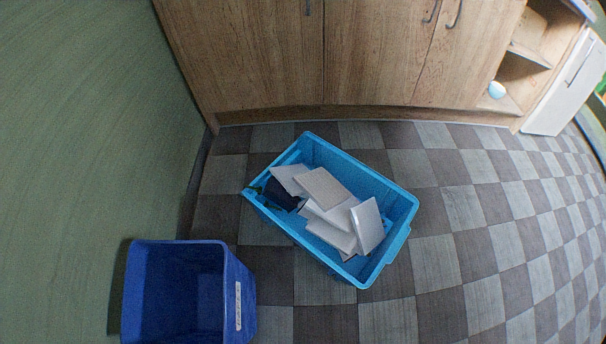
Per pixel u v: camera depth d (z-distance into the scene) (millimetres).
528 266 527
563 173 716
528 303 447
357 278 621
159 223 592
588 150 775
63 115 261
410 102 806
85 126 322
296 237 552
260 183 765
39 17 140
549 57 489
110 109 394
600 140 700
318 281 638
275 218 584
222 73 710
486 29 465
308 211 733
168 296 480
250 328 485
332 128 978
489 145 871
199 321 573
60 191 260
